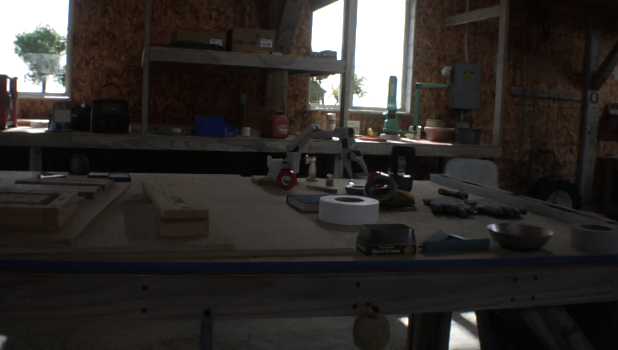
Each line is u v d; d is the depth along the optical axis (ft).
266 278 3.707
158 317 3.590
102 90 16.629
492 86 20.239
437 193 7.119
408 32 19.539
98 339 9.853
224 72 17.576
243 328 10.829
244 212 5.051
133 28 16.689
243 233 4.227
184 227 3.873
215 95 17.573
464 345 10.408
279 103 17.948
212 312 3.550
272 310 3.738
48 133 13.144
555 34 20.796
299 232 4.355
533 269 4.114
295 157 7.276
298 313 3.776
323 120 18.612
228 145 14.367
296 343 10.251
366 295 3.861
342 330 10.969
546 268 4.138
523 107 20.403
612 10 20.933
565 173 21.552
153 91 17.046
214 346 9.923
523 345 7.739
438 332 8.348
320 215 5.068
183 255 3.623
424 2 19.177
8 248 3.285
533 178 21.141
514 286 4.094
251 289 3.695
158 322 10.857
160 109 17.159
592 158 21.622
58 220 3.500
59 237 3.426
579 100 21.321
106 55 16.556
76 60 16.334
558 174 21.459
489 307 4.068
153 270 3.504
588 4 20.338
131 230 3.957
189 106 17.389
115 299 3.524
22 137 12.987
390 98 17.077
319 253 3.885
